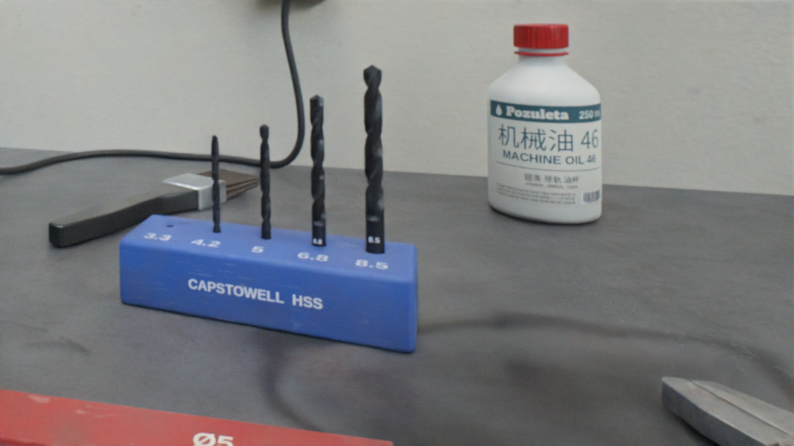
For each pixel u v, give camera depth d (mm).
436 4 641
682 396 260
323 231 358
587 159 478
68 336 342
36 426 266
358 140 669
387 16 657
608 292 375
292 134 691
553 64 495
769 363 302
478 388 289
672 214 499
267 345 328
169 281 363
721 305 357
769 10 555
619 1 591
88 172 660
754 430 238
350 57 669
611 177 597
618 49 592
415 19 648
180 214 527
